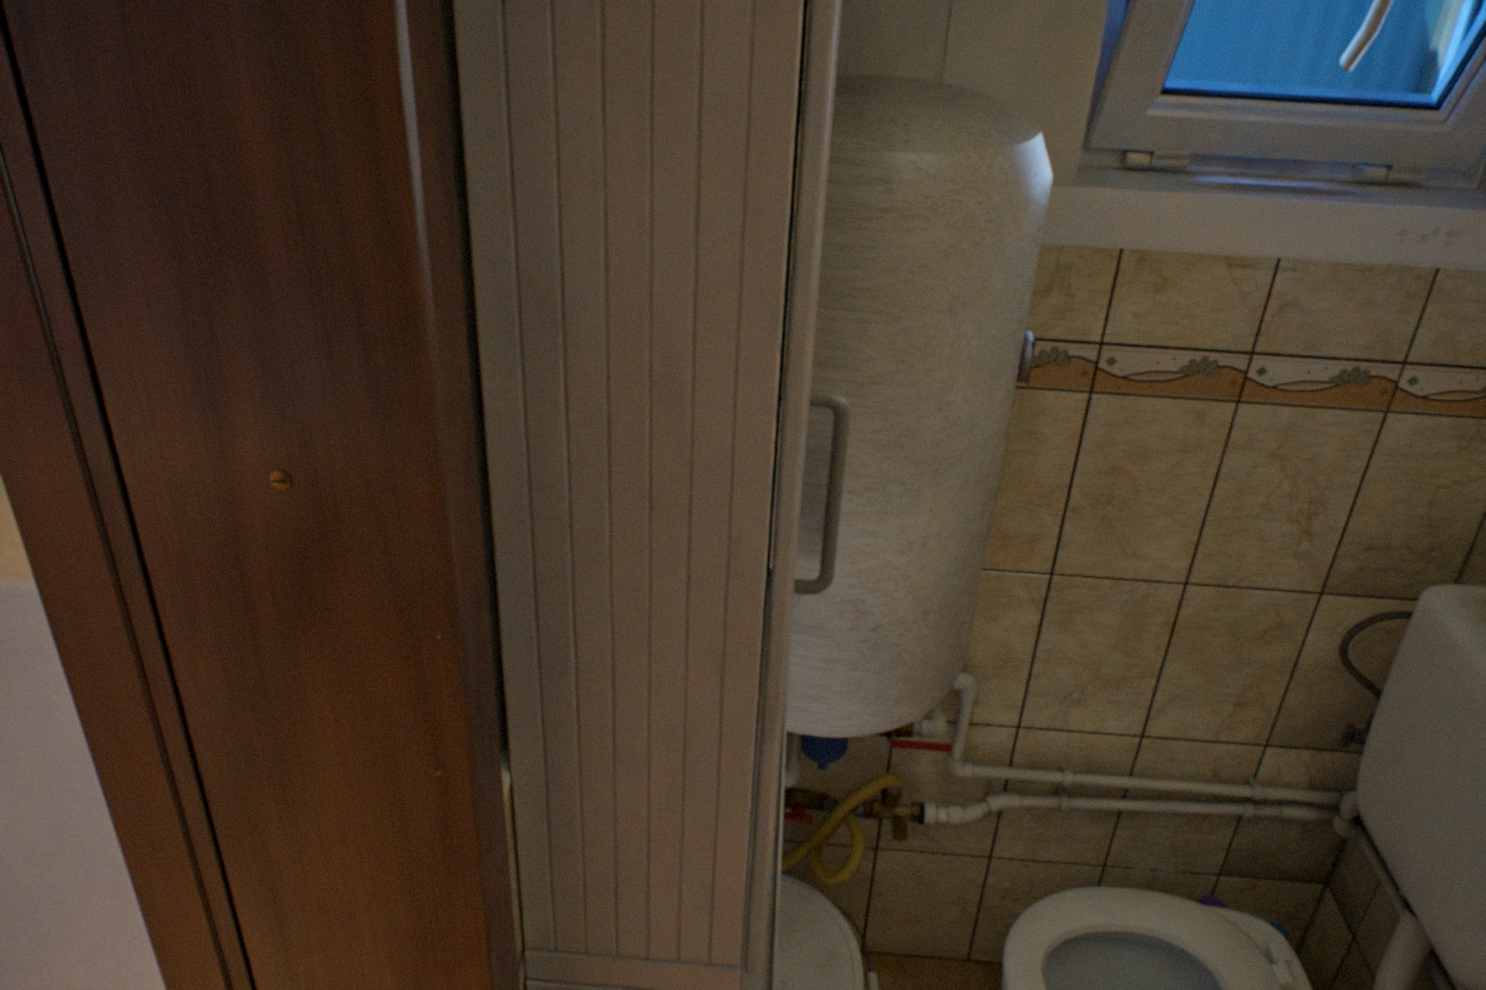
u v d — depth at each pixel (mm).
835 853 2018
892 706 1334
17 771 665
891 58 1362
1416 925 1553
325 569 442
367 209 370
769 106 404
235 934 555
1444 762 1434
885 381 1113
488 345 457
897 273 1058
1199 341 1506
